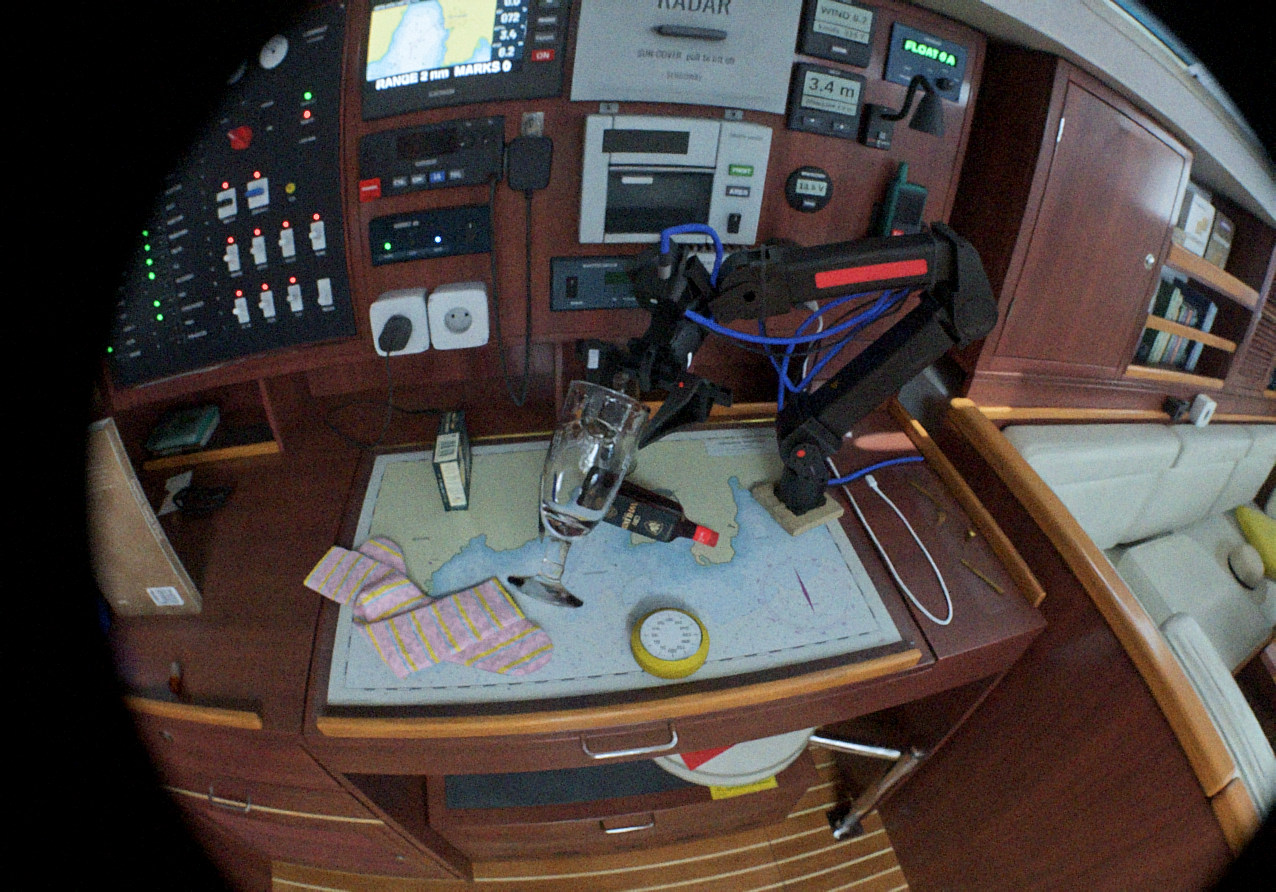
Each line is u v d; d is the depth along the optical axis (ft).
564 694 1.805
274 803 1.784
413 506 2.350
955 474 2.853
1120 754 1.844
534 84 1.747
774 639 2.096
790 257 1.893
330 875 2.743
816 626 2.162
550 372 3.301
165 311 1.670
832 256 1.842
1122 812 1.754
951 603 2.304
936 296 2.045
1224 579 3.906
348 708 1.570
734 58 1.847
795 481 2.464
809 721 2.122
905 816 3.580
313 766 1.581
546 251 2.301
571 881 3.290
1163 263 2.741
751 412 3.184
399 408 2.850
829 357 2.303
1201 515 4.871
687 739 1.951
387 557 2.070
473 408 2.944
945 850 3.065
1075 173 2.224
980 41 1.966
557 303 2.457
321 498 2.271
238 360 2.036
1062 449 3.144
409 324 2.143
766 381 3.498
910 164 2.409
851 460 2.989
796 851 3.689
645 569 2.279
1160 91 1.662
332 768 1.635
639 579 2.236
